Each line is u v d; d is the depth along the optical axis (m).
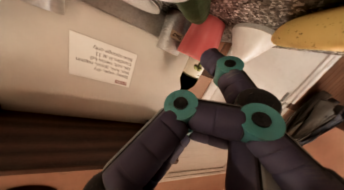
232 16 0.209
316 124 0.981
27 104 0.407
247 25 0.206
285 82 0.874
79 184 0.767
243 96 0.051
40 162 0.312
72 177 0.712
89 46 0.371
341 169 1.563
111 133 0.482
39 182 0.654
